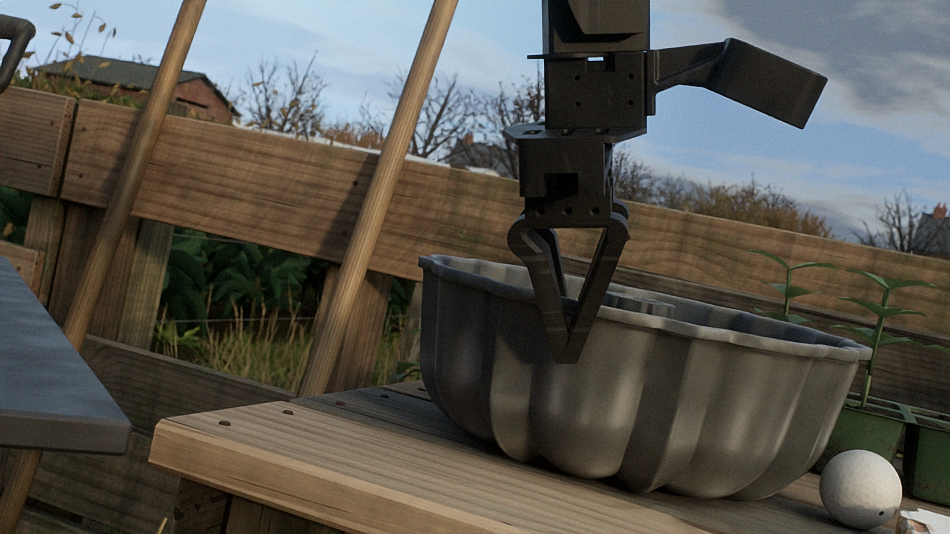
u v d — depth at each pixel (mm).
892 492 576
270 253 6332
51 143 1366
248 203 1259
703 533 517
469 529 456
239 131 1268
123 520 1297
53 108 1368
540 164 444
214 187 1276
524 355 548
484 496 494
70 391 372
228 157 1272
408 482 491
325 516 480
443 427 639
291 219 1237
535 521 470
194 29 1314
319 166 1228
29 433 333
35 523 1343
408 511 467
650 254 1089
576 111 498
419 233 1180
